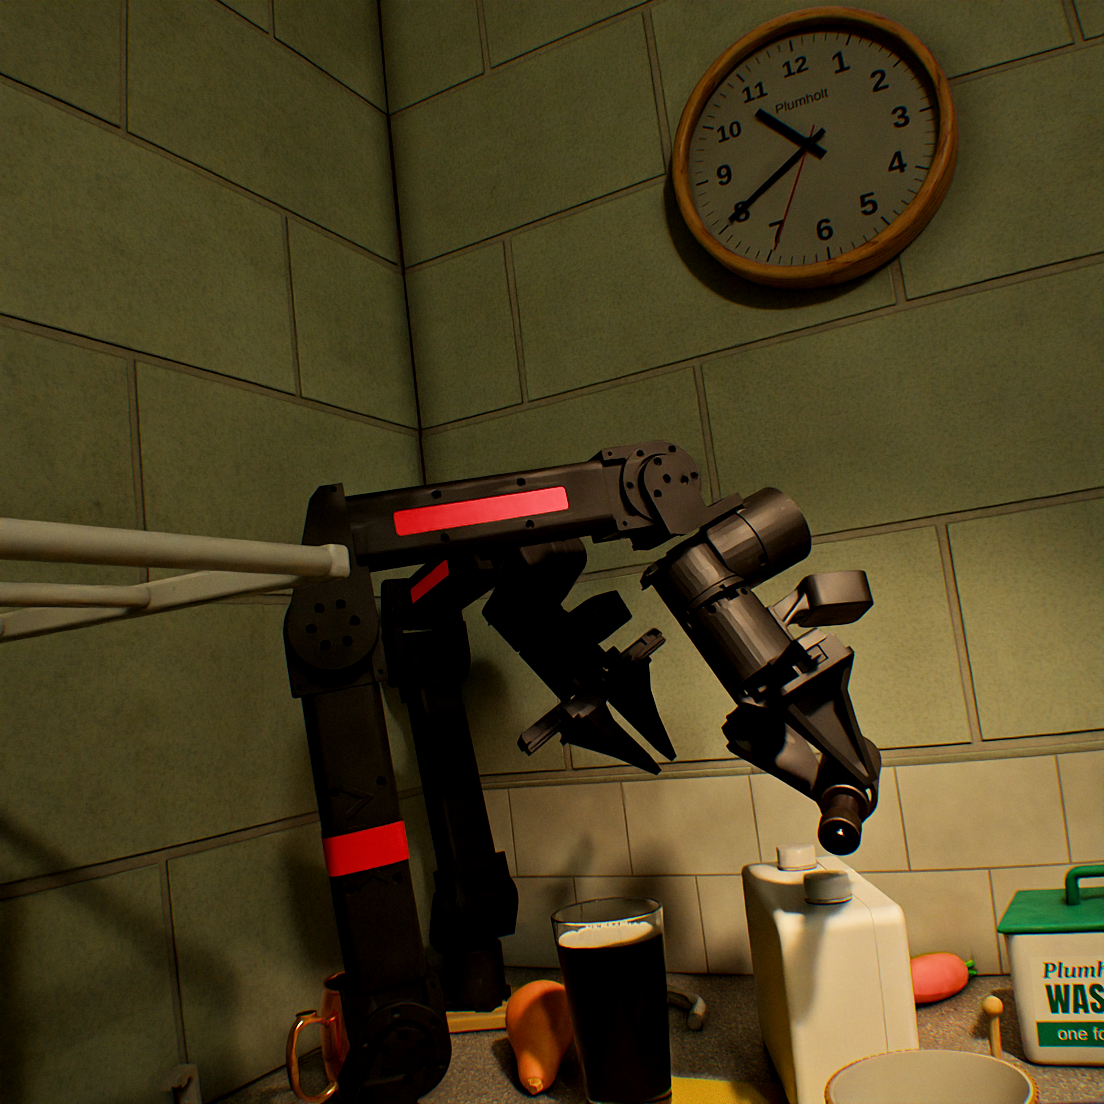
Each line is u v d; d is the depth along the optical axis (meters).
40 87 0.862
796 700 0.649
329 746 0.628
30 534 0.284
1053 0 0.971
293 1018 0.950
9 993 0.704
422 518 0.667
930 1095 0.513
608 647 1.164
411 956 0.619
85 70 0.912
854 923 0.673
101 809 0.808
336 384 1.176
